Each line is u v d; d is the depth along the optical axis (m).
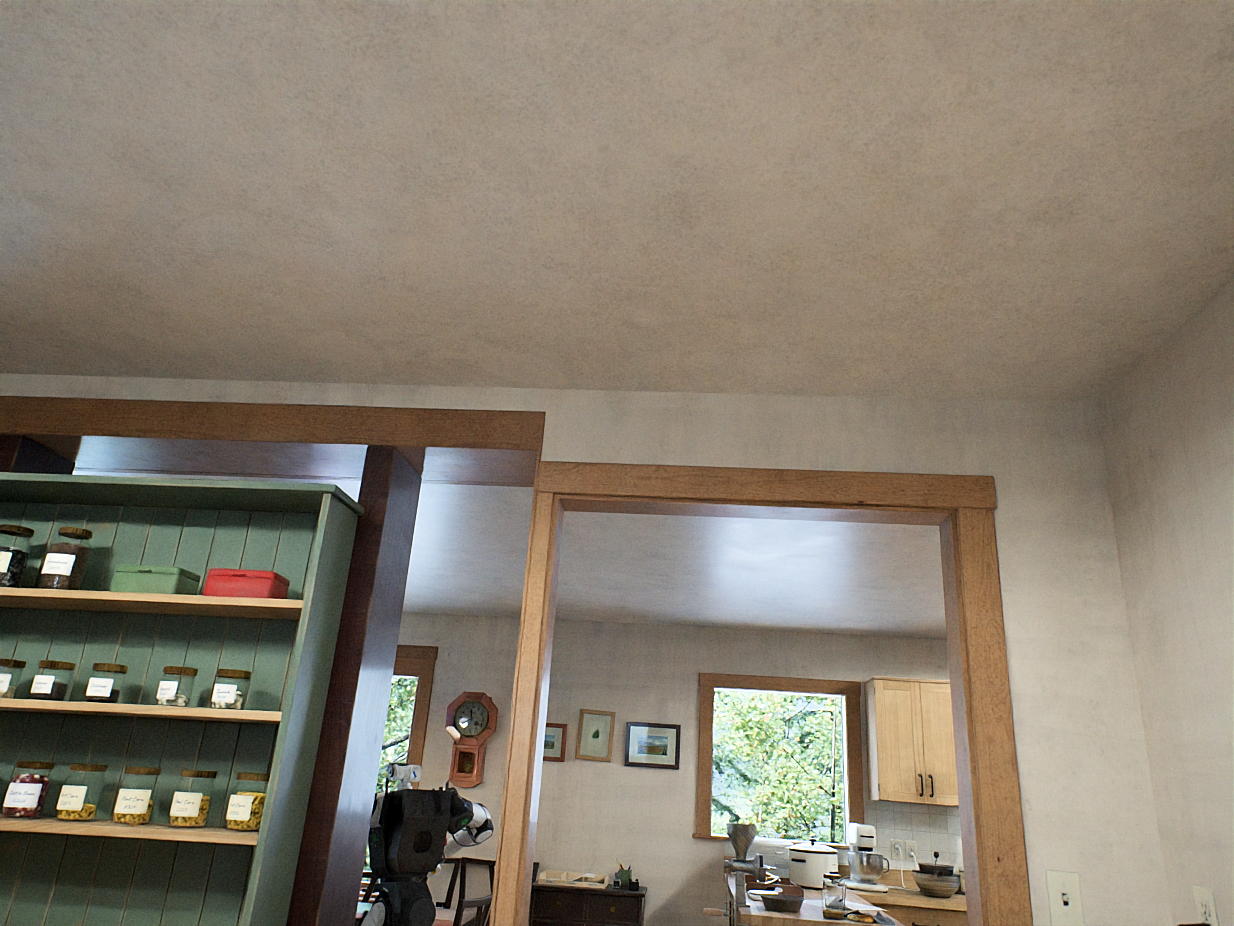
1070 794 2.071
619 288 1.993
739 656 6.029
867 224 1.716
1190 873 1.907
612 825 5.722
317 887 2.123
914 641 5.979
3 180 1.769
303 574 2.348
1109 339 2.077
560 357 2.338
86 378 2.656
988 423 2.398
